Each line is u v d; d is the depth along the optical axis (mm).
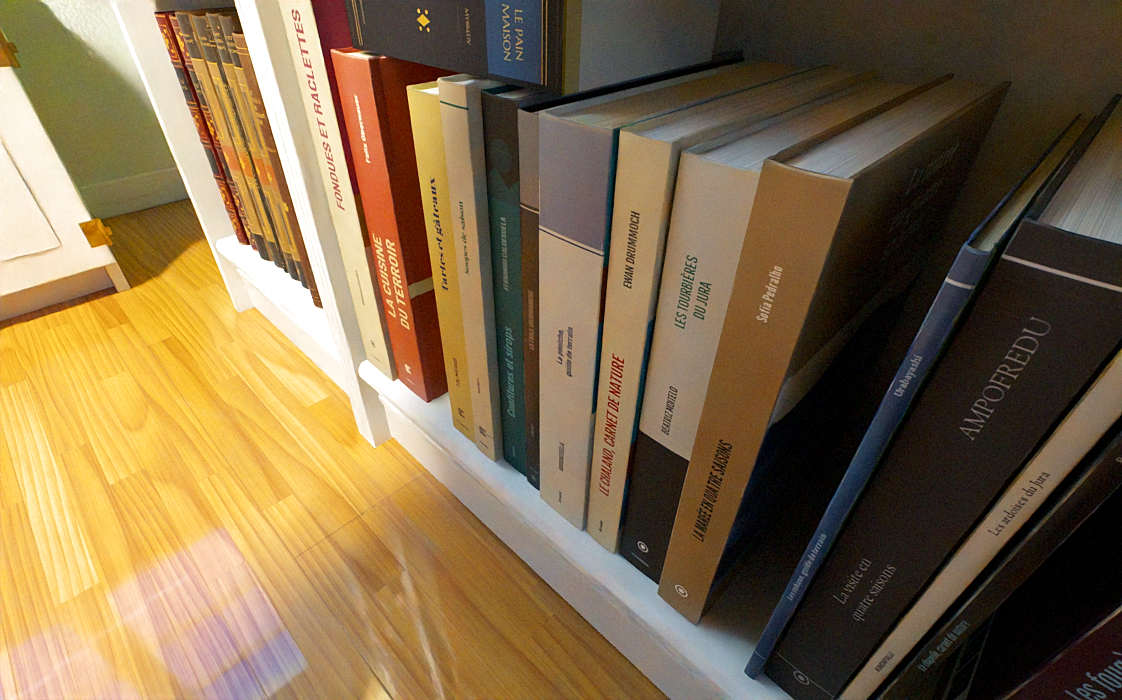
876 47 353
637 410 300
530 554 488
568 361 317
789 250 194
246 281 818
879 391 450
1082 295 146
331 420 659
